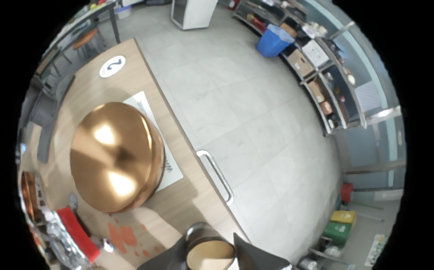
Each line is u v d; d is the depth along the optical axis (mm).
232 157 997
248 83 1142
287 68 1428
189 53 1024
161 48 956
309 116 1378
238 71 1135
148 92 154
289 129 1209
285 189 1106
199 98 987
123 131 97
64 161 104
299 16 541
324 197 1324
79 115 119
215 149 971
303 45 944
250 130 1069
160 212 142
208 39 1118
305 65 1084
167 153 153
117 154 93
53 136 93
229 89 1071
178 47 1005
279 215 1061
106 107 93
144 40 915
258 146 1071
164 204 145
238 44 1226
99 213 117
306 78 1229
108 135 92
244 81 1132
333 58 628
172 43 994
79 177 78
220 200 164
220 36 1178
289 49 1315
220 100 1032
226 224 161
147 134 103
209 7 740
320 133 1423
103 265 97
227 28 1256
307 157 1253
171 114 160
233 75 1109
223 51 1135
